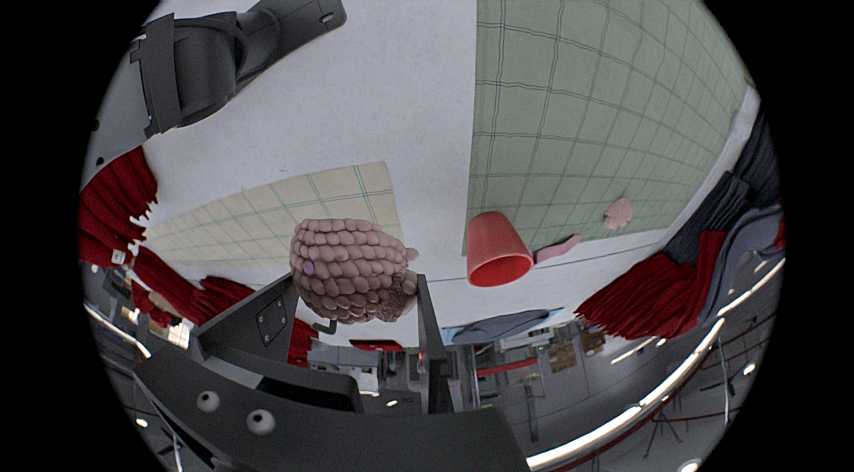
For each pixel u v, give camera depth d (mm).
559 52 146
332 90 176
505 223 321
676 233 501
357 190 290
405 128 225
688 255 430
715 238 279
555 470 1725
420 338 82
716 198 272
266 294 74
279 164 236
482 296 669
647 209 366
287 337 86
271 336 72
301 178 260
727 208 230
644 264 655
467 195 314
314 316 795
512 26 131
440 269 493
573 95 185
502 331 1177
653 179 284
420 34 142
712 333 735
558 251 466
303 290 86
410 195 308
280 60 133
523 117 215
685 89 115
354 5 109
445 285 570
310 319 840
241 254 396
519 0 107
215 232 322
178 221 270
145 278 294
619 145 233
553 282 653
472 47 153
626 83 153
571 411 3975
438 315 805
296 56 136
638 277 665
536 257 456
